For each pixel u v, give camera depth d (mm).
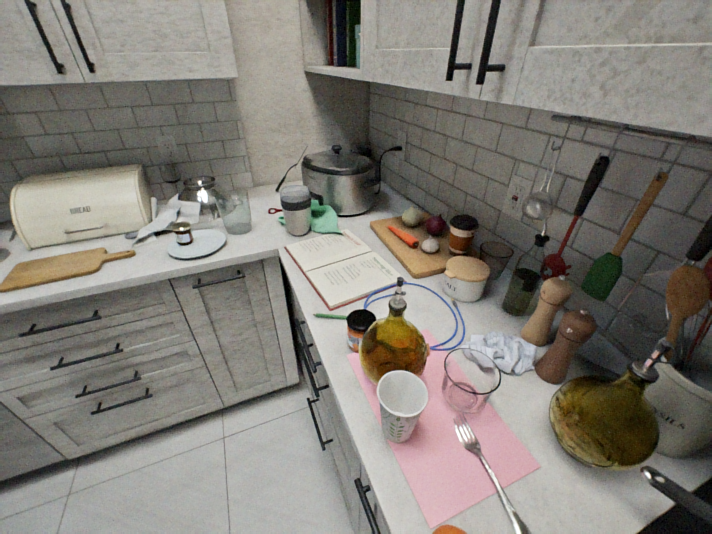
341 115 1518
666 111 299
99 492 1251
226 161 1428
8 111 1081
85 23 823
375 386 614
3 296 857
